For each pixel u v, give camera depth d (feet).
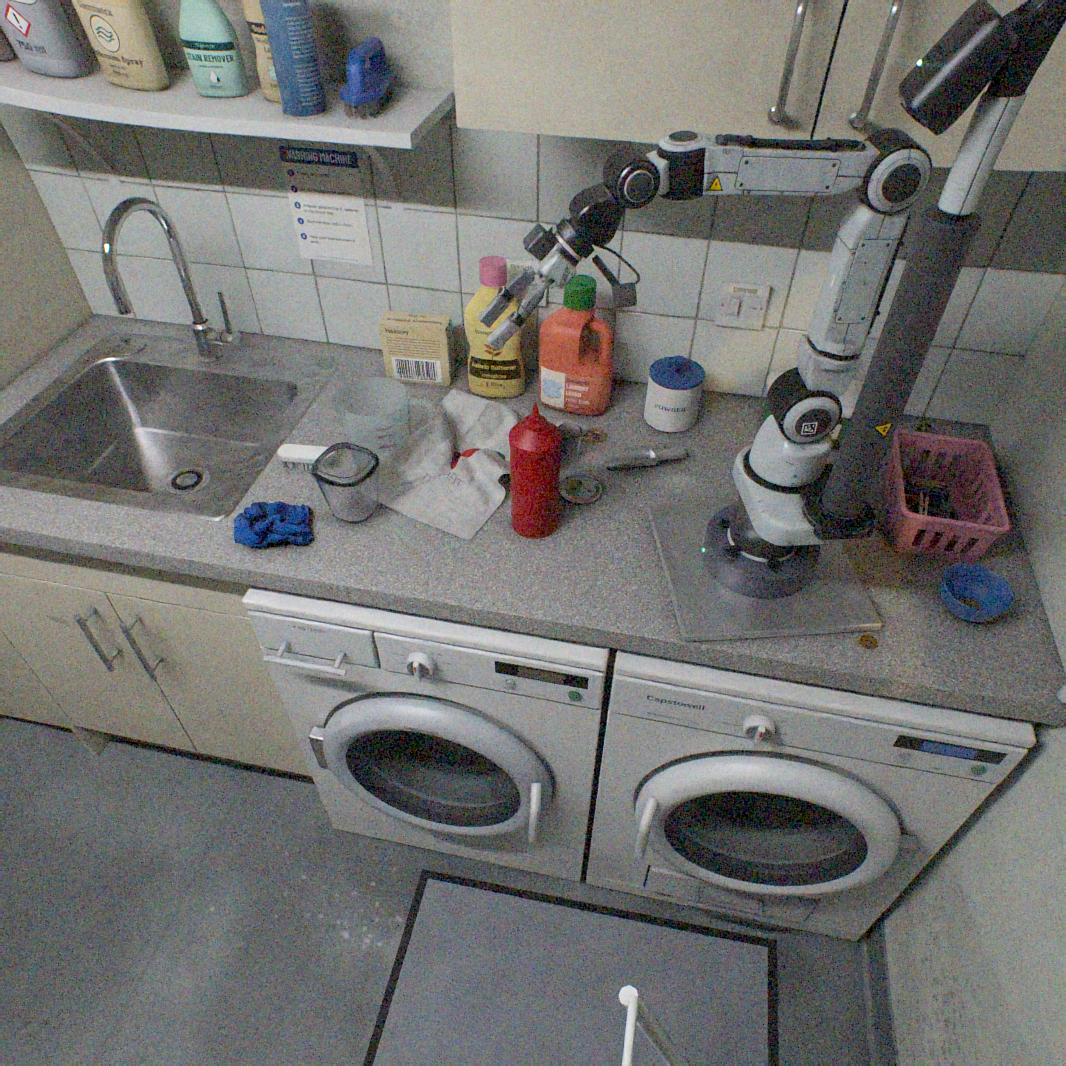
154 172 4.918
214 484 5.328
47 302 5.392
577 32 3.032
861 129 3.057
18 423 4.858
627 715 4.127
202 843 6.051
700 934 5.583
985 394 4.779
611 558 4.087
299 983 5.362
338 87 4.239
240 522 4.056
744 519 3.716
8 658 5.769
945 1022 4.255
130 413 5.662
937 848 4.401
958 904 4.281
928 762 3.831
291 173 4.724
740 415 4.987
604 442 4.785
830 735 3.845
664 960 5.459
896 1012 4.889
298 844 6.054
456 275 4.976
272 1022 5.194
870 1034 5.169
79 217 5.266
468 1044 5.090
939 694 3.562
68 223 5.318
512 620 3.850
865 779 4.070
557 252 2.639
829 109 3.033
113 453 5.555
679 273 4.658
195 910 5.696
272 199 4.880
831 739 3.866
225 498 4.382
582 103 3.205
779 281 4.565
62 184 5.123
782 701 3.747
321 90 3.835
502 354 4.876
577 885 5.848
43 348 5.419
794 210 4.274
